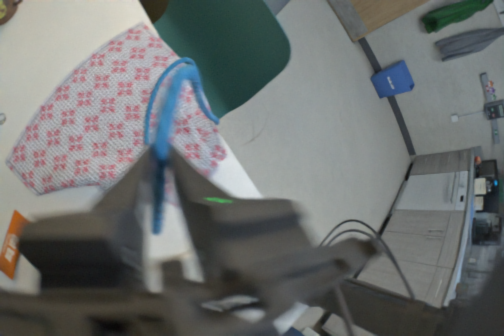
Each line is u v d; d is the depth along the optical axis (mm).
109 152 289
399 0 1410
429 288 1034
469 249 1301
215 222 55
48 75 231
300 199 1409
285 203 62
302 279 72
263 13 405
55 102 240
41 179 217
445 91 1714
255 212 55
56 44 236
